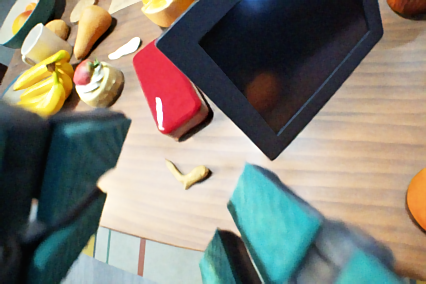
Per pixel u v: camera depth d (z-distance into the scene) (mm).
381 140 199
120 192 309
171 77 281
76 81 335
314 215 51
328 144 220
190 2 329
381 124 202
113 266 1145
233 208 81
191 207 261
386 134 198
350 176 203
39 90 427
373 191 191
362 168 200
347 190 201
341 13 187
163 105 274
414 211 152
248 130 204
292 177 227
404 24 215
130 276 1088
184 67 155
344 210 197
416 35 207
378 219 182
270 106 204
